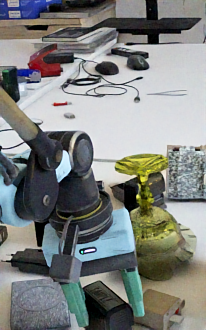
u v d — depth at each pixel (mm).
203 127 1469
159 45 2380
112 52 2262
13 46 2474
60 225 630
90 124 1545
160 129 1476
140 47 2367
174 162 1089
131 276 678
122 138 1435
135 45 2408
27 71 1860
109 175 1256
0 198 509
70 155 596
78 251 650
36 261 916
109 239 644
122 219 660
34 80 1866
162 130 1468
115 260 657
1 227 1020
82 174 615
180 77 1911
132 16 3154
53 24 2713
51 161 504
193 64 2059
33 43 2288
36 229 986
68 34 2304
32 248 1001
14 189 515
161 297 800
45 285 861
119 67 2084
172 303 786
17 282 873
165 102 1676
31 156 506
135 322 798
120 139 1430
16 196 516
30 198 506
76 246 647
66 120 1588
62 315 794
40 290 851
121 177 1243
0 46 2496
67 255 580
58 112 1656
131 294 690
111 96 1764
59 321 789
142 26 2688
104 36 2354
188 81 1862
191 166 1086
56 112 1658
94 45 2271
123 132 1473
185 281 882
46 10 2809
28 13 2746
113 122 1547
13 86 1684
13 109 444
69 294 688
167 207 1105
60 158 510
